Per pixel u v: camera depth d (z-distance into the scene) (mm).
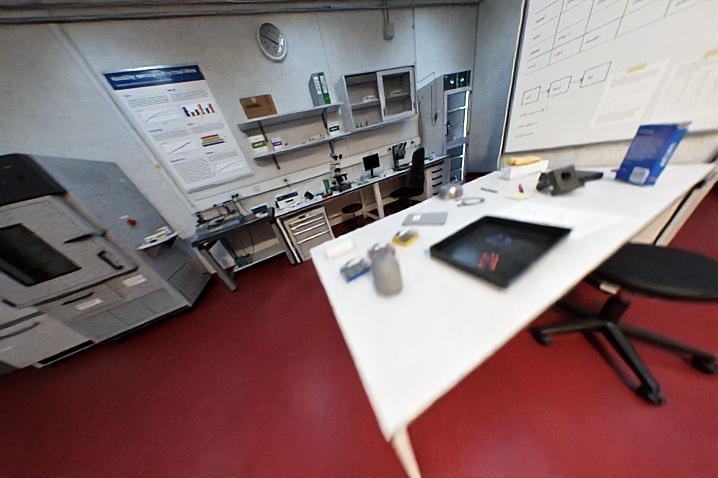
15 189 1174
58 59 1511
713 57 602
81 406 1292
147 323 1840
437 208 980
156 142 1917
